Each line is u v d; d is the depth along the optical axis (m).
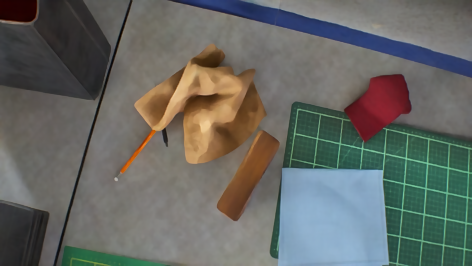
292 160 0.777
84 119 0.797
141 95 0.811
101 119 0.797
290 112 0.804
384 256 0.730
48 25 0.554
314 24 1.285
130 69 0.825
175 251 0.733
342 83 0.822
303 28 1.326
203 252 0.734
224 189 0.764
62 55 0.617
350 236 0.737
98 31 0.740
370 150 0.784
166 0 0.868
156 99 0.787
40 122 0.794
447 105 0.813
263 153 0.739
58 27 0.588
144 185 0.764
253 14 1.325
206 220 0.749
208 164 0.776
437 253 0.733
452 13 1.037
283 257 0.727
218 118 0.745
